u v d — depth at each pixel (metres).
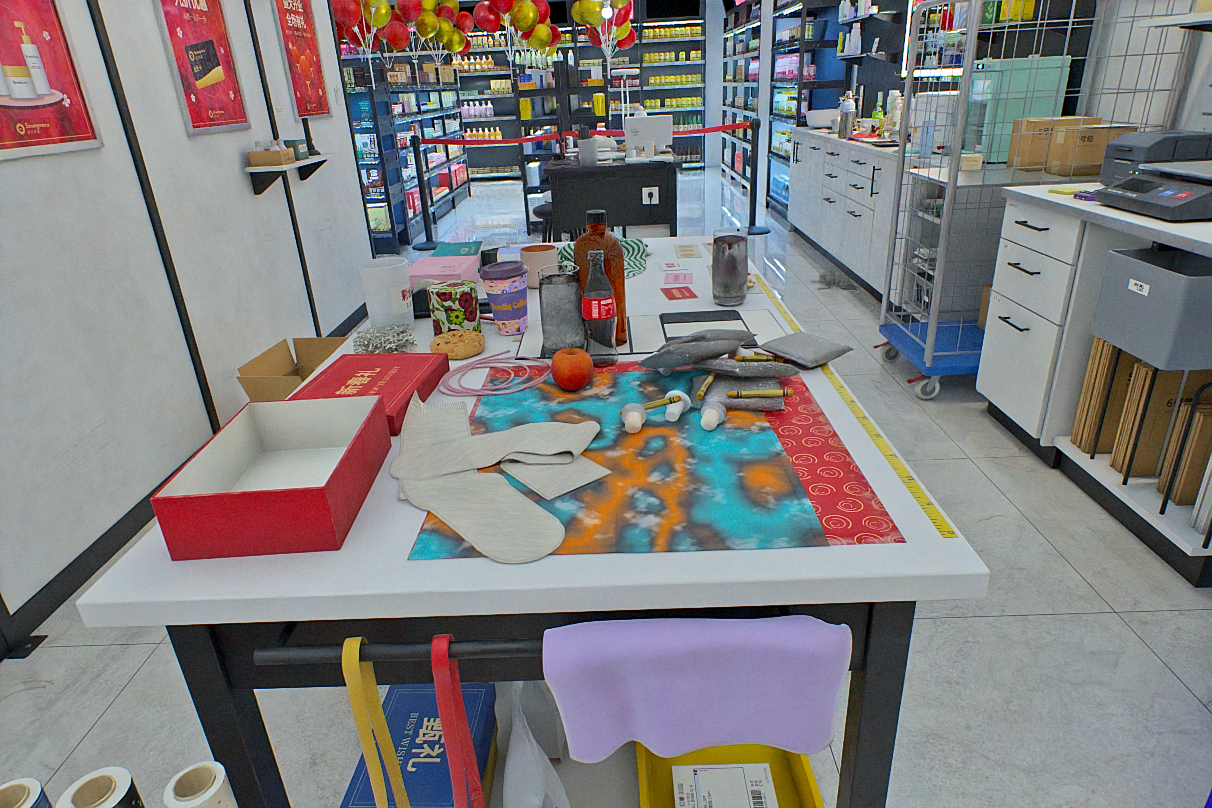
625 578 0.633
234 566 0.678
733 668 0.648
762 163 7.521
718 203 7.882
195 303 2.718
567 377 0.992
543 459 0.830
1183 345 1.671
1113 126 2.596
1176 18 2.162
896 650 0.705
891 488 0.748
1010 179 2.674
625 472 0.802
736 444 0.851
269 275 3.299
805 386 1.001
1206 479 1.829
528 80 6.404
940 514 0.700
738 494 0.749
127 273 2.350
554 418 0.942
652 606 0.636
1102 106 2.906
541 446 0.852
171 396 2.552
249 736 0.771
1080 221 2.121
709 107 10.731
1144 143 2.267
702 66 10.467
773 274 4.971
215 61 2.907
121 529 2.263
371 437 0.813
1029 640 1.716
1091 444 2.249
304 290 3.658
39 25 2.019
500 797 1.127
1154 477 2.117
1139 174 2.095
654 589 0.629
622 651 0.633
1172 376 1.999
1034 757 1.427
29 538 1.925
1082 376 2.292
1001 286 2.573
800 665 0.634
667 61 10.151
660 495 0.755
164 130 2.574
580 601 0.635
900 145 3.044
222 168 2.942
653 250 1.851
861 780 0.776
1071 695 1.562
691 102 10.385
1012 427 2.666
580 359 0.993
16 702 1.690
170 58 2.605
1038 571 1.947
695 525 0.701
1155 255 1.876
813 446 0.839
